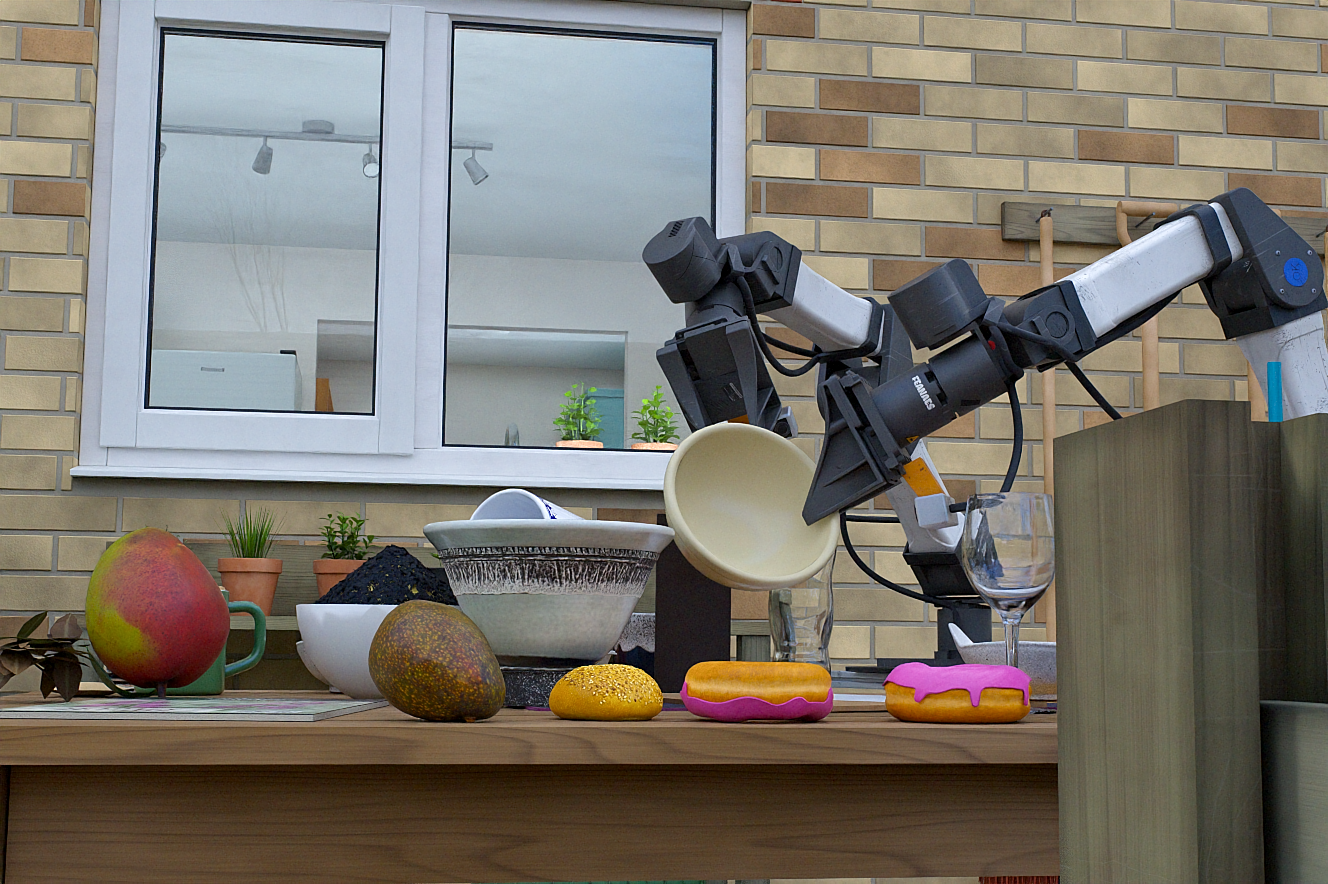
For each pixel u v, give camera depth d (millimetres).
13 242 3258
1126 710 586
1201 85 3695
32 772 1045
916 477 1466
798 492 1514
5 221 3260
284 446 3331
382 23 3453
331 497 3305
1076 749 627
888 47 3592
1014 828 1141
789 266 1707
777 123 3530
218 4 3404
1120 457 596
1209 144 3683
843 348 1829
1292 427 594
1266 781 549
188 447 3302
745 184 3558
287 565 3252
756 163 3514
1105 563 606
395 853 1075
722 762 1058
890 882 3397
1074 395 3571
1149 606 571
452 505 3339
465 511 3341
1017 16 3644
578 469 3435
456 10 3498
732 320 1549
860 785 1127
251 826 1063
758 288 1663
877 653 3443
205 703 1237
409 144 3436
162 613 1343
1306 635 581
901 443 1471
